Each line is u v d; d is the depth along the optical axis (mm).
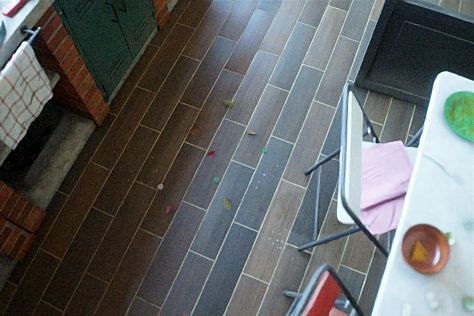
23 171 2047
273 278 1897
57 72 1801
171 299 1858
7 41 1350
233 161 2139
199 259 1933
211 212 2028
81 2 1694
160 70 2374
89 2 1746
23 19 1385
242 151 2162
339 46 2445
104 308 1837
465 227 1239
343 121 1326
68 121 2112
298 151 2162
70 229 1990
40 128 2149
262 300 1857
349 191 1291
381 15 1812
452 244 1200
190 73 2364
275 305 1847
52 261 1923
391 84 2223
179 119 2240
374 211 1555
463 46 1799
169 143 2182
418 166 1326
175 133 2206
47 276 1893
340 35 2481
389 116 2248
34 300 1846
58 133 2058
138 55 2382
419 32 1829
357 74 2231
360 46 2446
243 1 2592
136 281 1890
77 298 1854
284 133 2205
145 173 2112
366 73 2197
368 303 1847
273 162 2136
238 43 2452
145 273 1906
